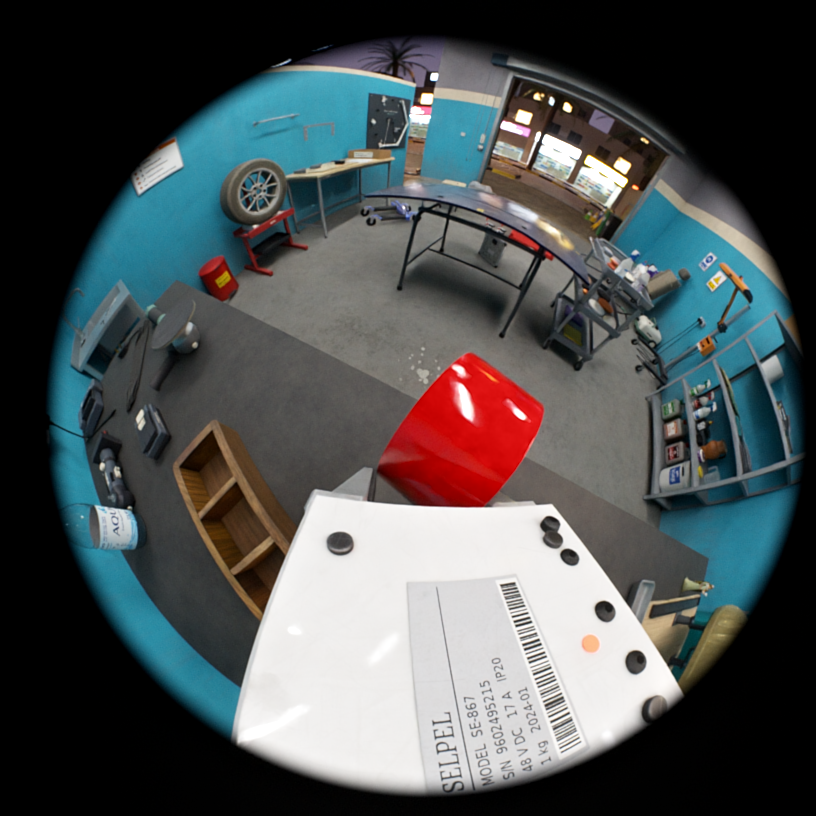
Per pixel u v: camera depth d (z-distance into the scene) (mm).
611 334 1241
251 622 209
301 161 1243
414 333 1572
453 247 2127
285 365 387
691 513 996
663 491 1261
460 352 1567
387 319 1588
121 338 544
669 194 1226
